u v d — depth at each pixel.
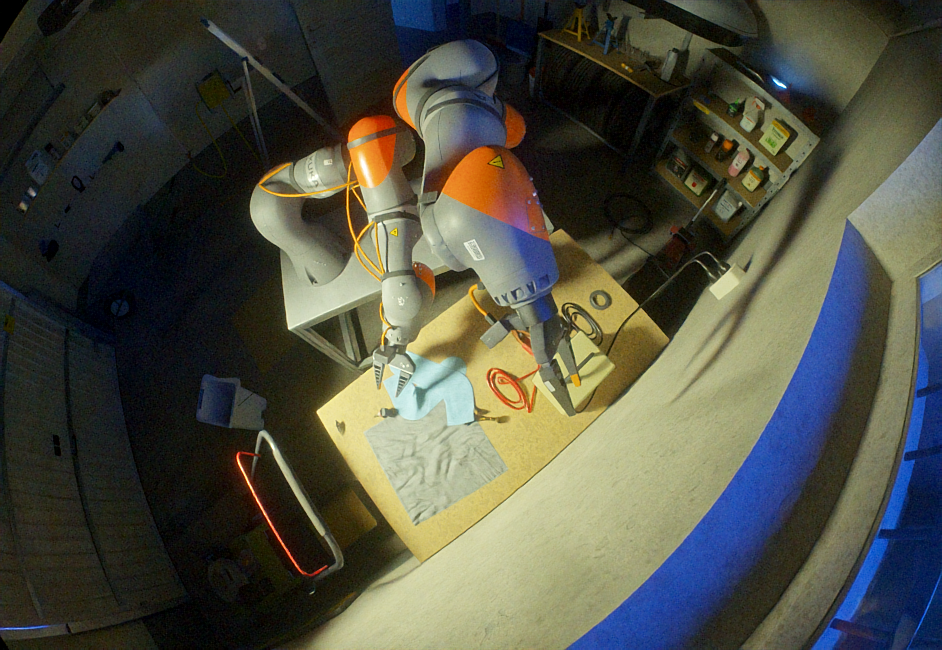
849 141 0.467
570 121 2.581
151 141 1.454
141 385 1.801
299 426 1.745
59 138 0.657
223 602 1.323
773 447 0.192
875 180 0.223
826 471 0.181
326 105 2.495
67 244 1.211
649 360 1.000
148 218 1.877
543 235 0.401
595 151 2.444
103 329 1.714
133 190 1.582
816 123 1.089
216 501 1.564
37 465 0.594
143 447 1.638
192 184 2.056
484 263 0.405
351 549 1.526
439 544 0.831
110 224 1.550
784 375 0.225
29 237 0.772
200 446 1.677
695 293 1.627
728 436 0.241
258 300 2.015
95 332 1.625
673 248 1.991
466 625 0.278
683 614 0.157
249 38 1.465
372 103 2.686
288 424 1.748
